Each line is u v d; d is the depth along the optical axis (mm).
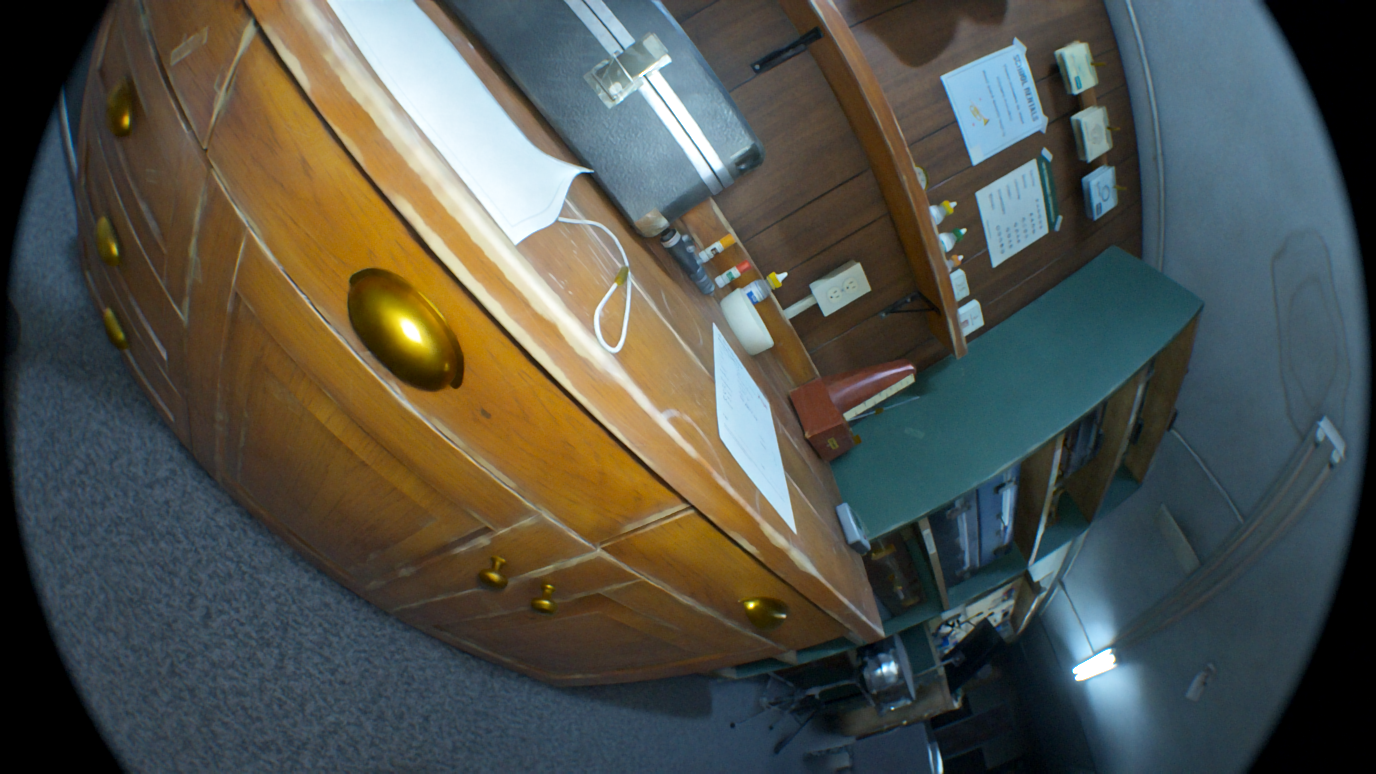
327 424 261
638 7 227
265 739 211
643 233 348
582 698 886
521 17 223
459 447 273
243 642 292
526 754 640
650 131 290
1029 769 4374
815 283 772
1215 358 446
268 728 232
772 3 476
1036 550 911
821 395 707
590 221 268
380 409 248
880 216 700
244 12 66
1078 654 1826
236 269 169
